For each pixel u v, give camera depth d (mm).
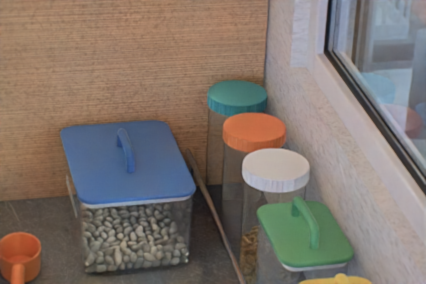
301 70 1638
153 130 1720
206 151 1805
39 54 1680
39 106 1716
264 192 1823
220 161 1818
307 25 1621
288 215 1460
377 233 1352
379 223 1343
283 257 1382
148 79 1732
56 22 1664
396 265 1301
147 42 1706
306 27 1622
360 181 1396
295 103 1631
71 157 1645
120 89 1730
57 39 1676
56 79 1703
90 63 1702
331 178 1500
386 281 1334
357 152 1446
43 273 1616
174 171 1623
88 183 1587
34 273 1595
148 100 1747
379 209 1340
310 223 1395
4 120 1715
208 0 1696
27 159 1750
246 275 1588
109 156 1651
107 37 1690
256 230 1599
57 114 1728
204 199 1794
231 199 1796
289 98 1657
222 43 1730
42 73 1694
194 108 1769
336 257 1386
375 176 1399
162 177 1608
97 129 1717
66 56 1690
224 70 1750
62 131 1708
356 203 1415
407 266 1270
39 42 1672
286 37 1651
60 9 1657
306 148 1595
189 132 1785
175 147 1680
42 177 1769
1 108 1706
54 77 1701
